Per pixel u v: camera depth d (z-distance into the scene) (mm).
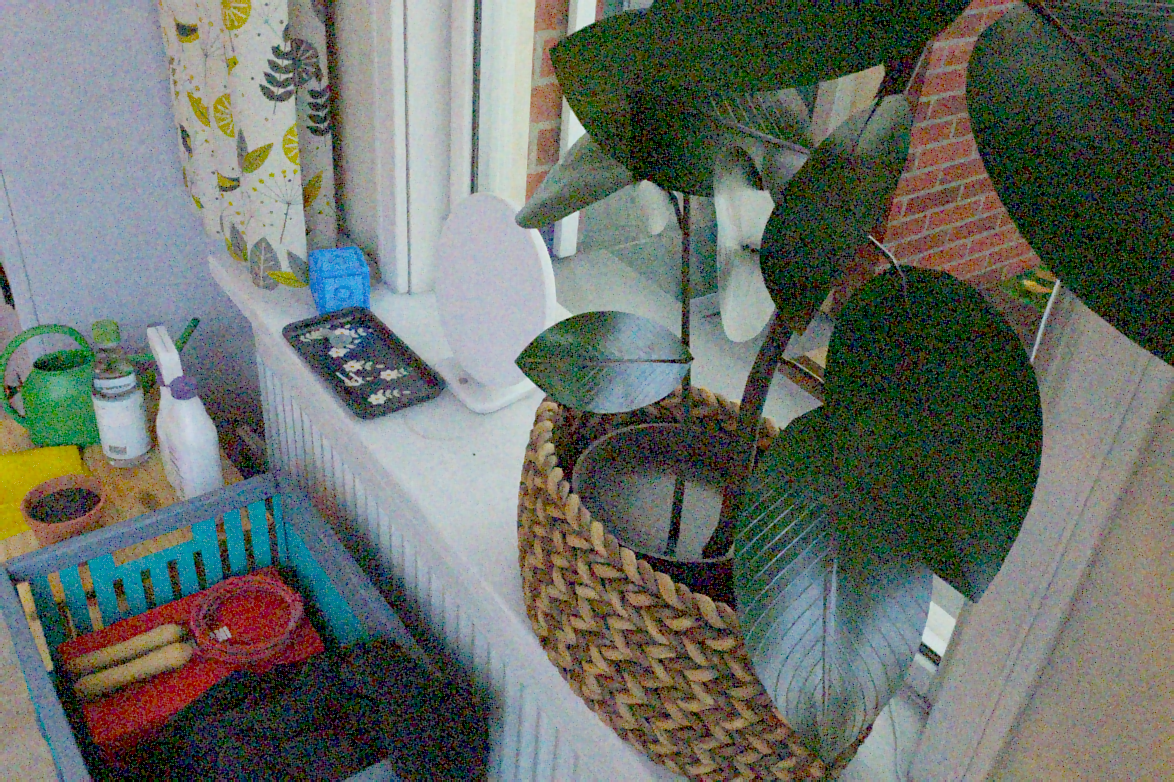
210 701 1229
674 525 897
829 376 575
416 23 1281
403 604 1367
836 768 844
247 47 1256
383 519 1344
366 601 1222
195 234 1720
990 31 474
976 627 783
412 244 1440
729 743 828
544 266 1159
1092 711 742
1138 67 440
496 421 1256
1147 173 410
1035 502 711
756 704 795
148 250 1688
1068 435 676
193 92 1422
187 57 1397
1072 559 700
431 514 1116
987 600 768
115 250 1657
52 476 1520
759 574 665
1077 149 421
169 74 1533
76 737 1314
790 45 490
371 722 1086
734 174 605
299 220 1395
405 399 1251
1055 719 771
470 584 1068
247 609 1369
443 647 1291
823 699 650
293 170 1358
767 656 659
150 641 1282
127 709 1232
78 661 1247
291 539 1435
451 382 1291
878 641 638
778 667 656
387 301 1460
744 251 621
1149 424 632
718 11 506
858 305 592
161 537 1448
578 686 929
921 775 877
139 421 1530
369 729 1088
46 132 1513
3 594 1184
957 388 550
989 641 777
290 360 1346
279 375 1528
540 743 1130
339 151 1548
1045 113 434
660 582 792
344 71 1457
